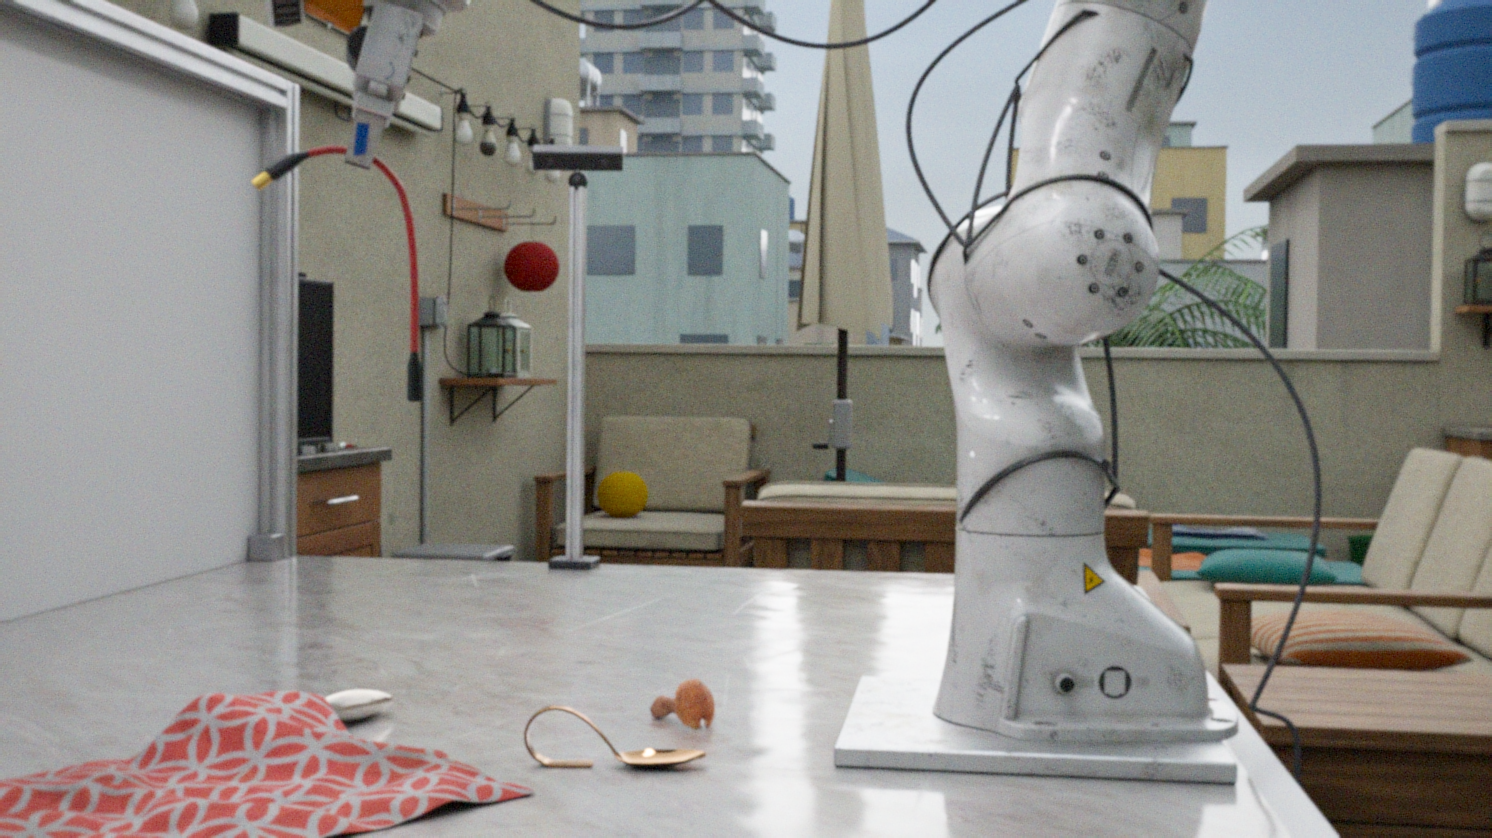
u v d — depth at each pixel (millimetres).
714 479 6846
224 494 2260
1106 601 1205
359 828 968
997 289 1187
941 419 6889
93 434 1921
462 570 2253
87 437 1908
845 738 1170
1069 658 1193
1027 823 1009
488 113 5650
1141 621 1203
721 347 7012
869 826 998
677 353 7065
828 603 1972
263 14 4147
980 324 1251
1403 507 4475
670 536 6266
